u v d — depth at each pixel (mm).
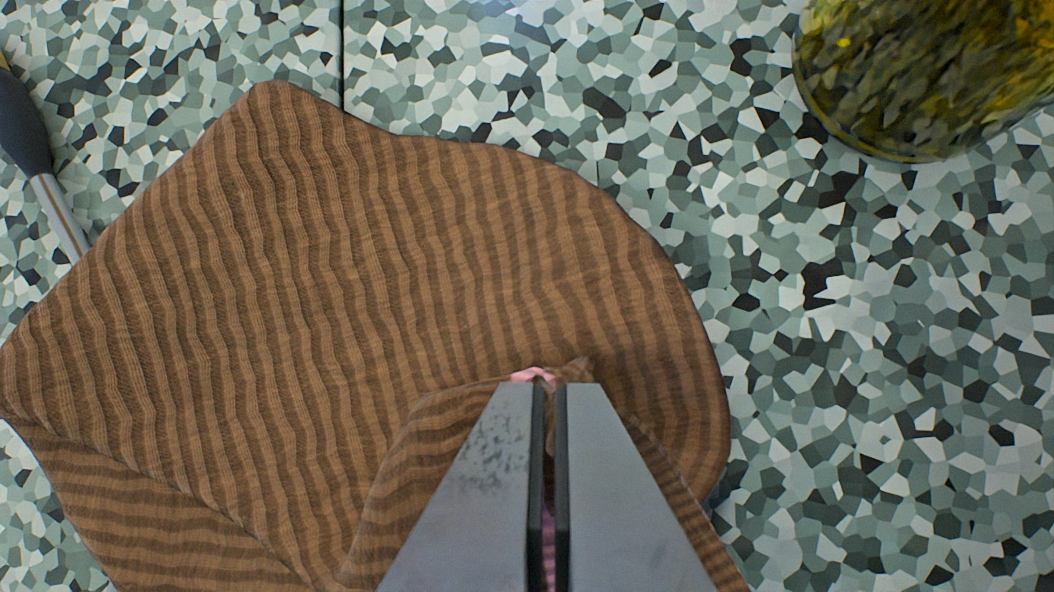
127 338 146
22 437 150
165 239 147
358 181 151
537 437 105
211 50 167
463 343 140
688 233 146
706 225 146
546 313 133
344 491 143
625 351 130
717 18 151
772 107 147
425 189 151
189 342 147
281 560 138
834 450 138
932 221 140
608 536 86
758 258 144
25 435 150
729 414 128
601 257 133
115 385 144
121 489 146
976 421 135
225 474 144
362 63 161
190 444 145
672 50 151
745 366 142
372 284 147
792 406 140
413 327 144
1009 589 130
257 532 140
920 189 141
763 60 148
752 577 137
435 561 83
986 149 140
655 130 150
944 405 136
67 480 147
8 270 168
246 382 148
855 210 142
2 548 160
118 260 146
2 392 140
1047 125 139
